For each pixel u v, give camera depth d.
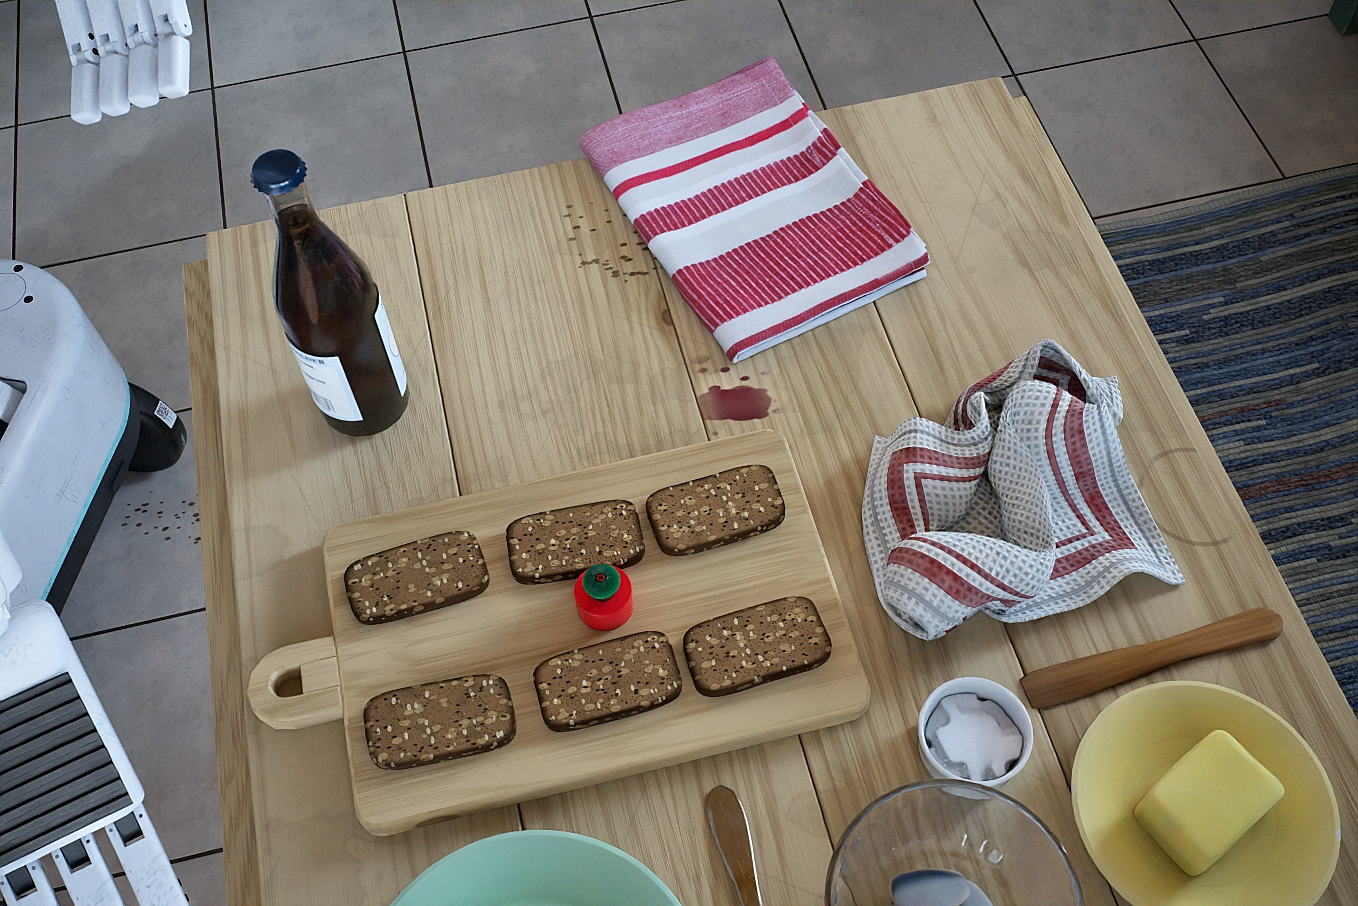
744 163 1.025
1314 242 1.929
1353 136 2.043
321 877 0.764
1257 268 1.907
